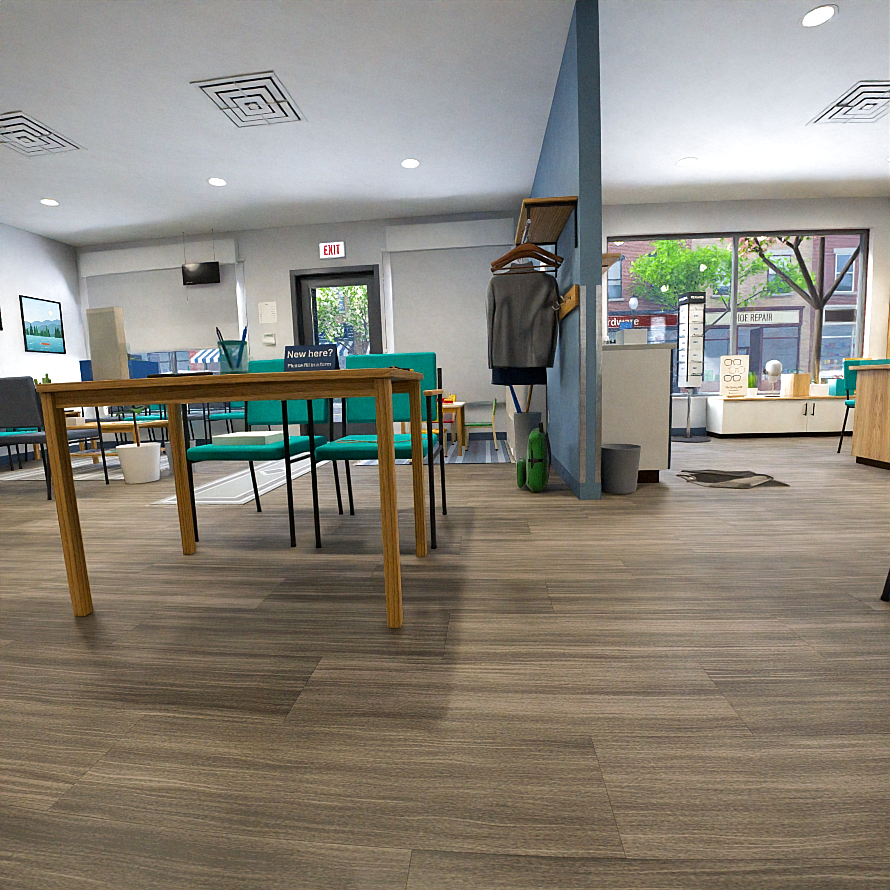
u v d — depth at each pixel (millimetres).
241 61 2668
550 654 1140
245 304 5704
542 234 3054
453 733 885
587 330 2521
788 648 1108
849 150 3872
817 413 4902
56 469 1326
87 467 4437
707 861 611
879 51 2615
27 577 1703
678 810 694
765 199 5016
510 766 800
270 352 5756
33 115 3012
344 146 3736
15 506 2881
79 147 3464
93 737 880
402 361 2329
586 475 2625
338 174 4235
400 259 5423
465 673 1076
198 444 6002
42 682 1055
